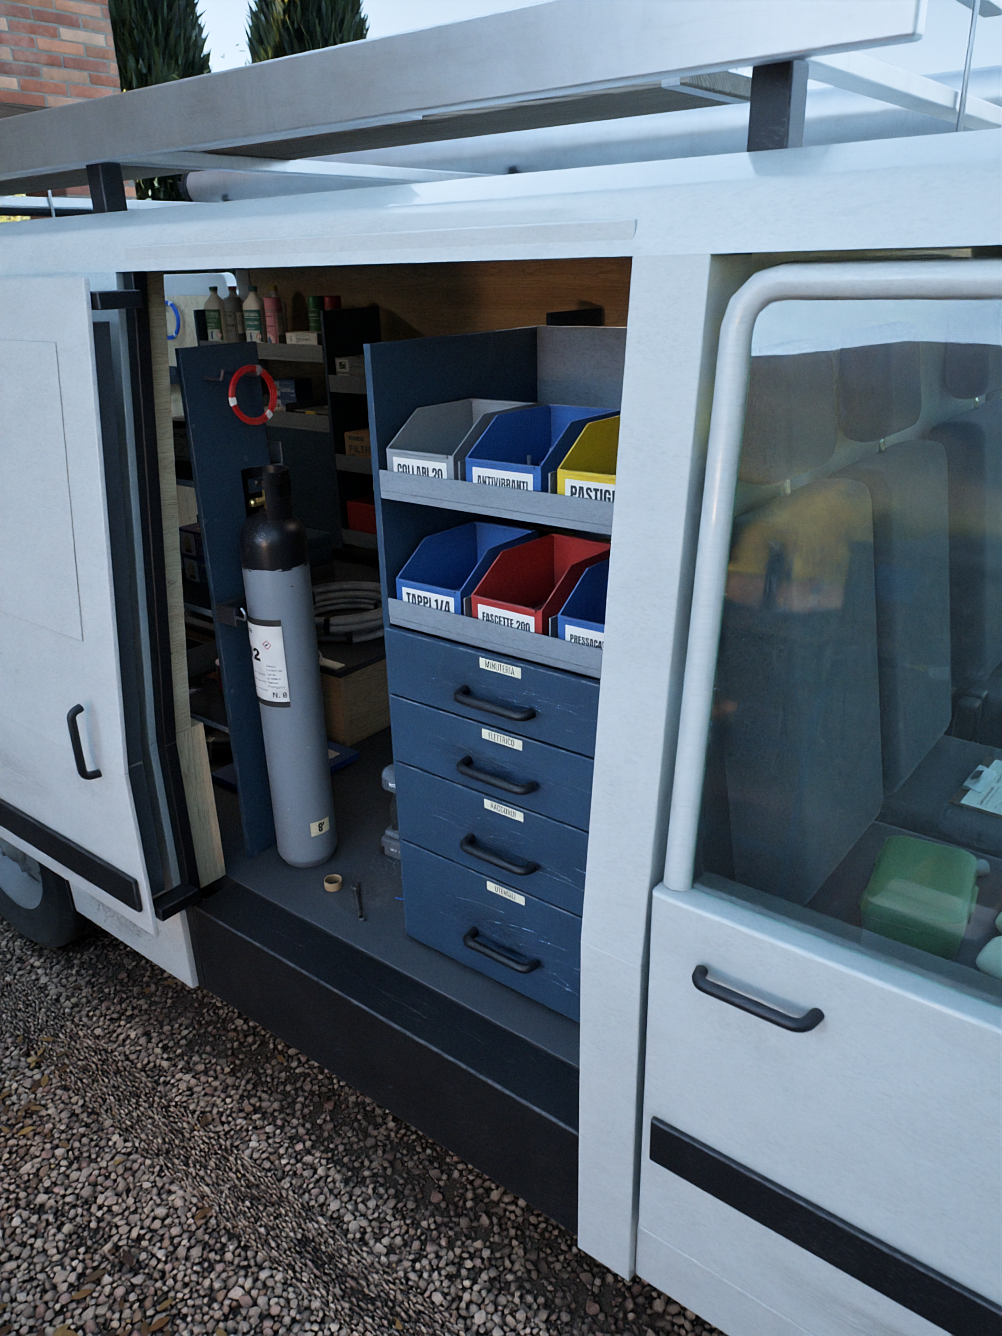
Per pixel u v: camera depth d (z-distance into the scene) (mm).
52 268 1882
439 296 3466
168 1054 2525
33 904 2879
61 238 1859
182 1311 1896
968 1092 1101
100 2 5447
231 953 2129
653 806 1284
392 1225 2059
